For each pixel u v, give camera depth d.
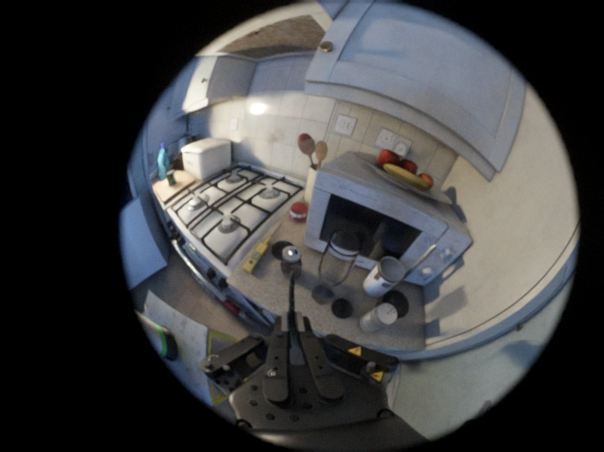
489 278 0.210
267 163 0.709
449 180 0.529
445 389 0.271
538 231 0.099
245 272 0.311
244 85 0.368
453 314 0.269
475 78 0.110
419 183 0.360
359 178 0.317
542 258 0.077
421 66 0.153
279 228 0.470
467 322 0.210
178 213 0.307
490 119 0.168
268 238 0.423
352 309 0.338
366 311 0.349
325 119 0.527
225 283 0.302
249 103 0.480
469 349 0.359
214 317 0.640
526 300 0.086
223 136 0.618
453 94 0.175
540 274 0.072
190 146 0.398
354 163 0.405
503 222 0.212
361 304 0.362
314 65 0.191
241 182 0.607
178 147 0.470
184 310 0.479
